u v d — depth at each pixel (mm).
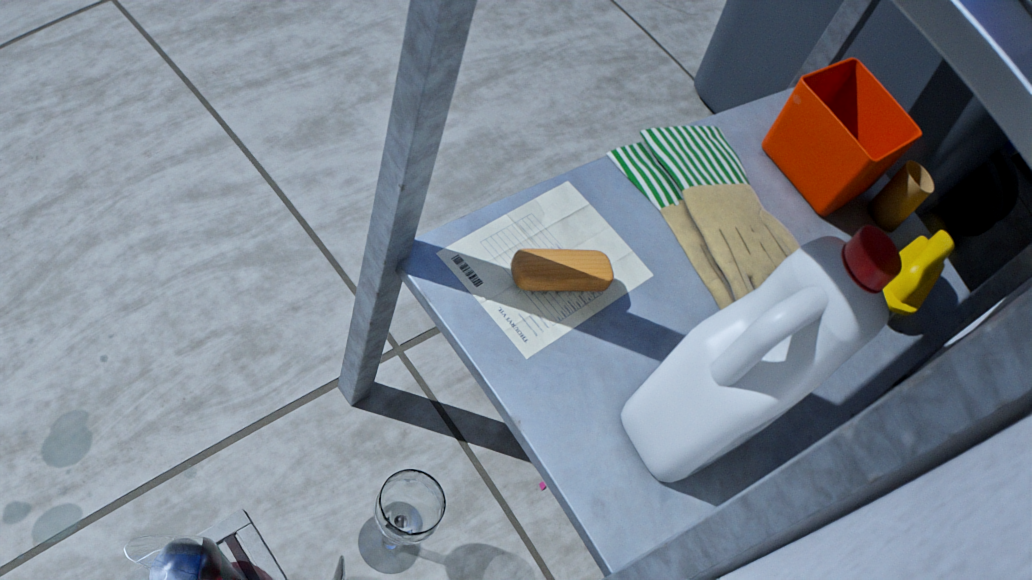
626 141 1143
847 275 446
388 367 1067
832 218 760
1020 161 1148
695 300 736
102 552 1028
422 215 1114
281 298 1090
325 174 1131
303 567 1018
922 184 686
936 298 739
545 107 1157
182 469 1048
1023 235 1124
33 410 1068
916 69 701
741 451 704
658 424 649
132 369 1075
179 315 1089
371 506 1031
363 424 1052
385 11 1204
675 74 1178
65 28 1212
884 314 461
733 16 957
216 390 1066
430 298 739
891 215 730
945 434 273
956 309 736
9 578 1025
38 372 1078
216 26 1202
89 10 1220
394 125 577
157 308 1092
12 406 1070
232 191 1128
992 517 177
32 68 1194
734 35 983
